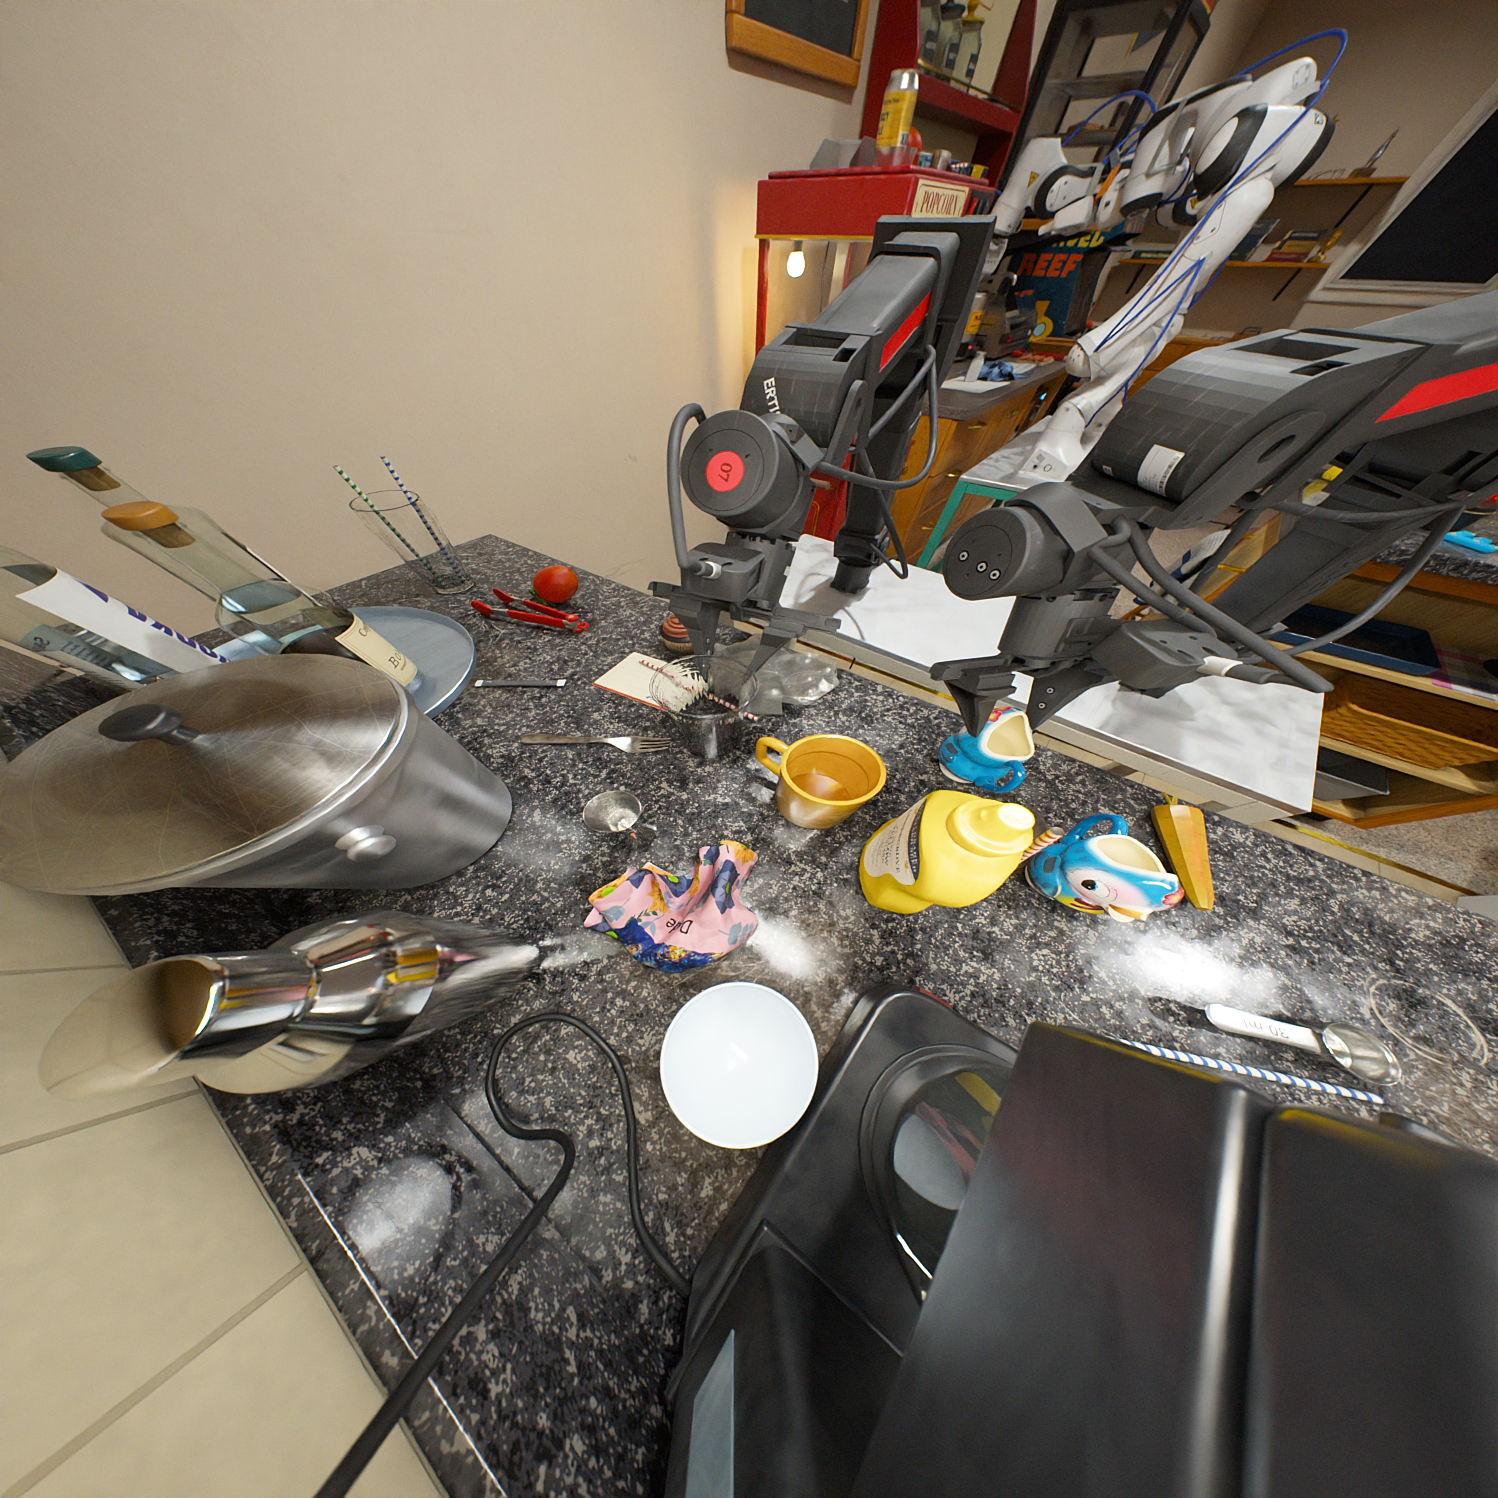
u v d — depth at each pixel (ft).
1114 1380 0.232
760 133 3.000
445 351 2.515
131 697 0.796
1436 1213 0.188
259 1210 0.552
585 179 2.489
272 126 1.716
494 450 3.033
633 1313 0.693
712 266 3.336
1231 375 0.569
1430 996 0.995
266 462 2.275
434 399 2.616
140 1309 0.426
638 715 1.559
